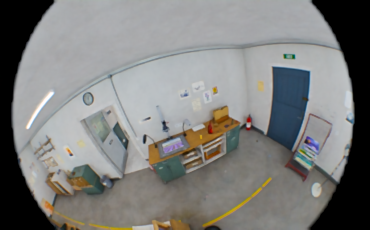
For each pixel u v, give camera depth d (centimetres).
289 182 97.6
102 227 76.5
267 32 83.9
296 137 140.0
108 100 168.7
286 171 123.0
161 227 53.7
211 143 207.1
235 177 176.3
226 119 241.3
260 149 213.6
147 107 200.6
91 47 45.4
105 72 135.9
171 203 157.7
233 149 251.1
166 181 204.7
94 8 15.0
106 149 220.3
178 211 138.6
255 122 281.3
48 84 33.8
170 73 192.8
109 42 54.8
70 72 54.6
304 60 76.8
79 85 111.8
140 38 74.5
